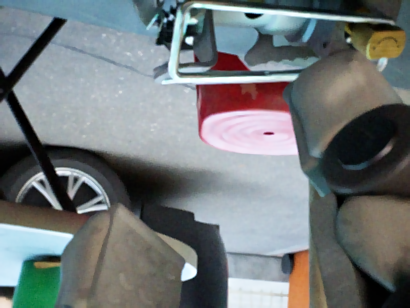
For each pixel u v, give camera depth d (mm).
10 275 1137
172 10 156
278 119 1176
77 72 2146
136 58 2025
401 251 60
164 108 2440
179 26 141
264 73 153
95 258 99
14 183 2830
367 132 72
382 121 71
